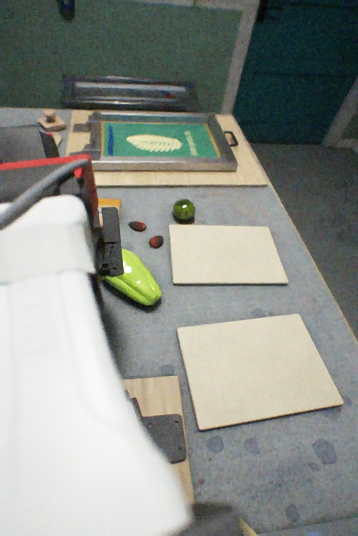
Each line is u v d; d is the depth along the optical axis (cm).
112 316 60.9
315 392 53.5
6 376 11.0
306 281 71.1
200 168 92.8
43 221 16.6
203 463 46.3
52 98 226.7
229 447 47.9
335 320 64.9
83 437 9.6
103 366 11.6
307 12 208.8
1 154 24.7
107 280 61.4
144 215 80.6
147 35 201.1
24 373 10.9
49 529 8.1
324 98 261.1
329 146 293.2
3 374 11.0
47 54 203.4
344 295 179.5
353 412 53.1
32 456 9.2
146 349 57.1
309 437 49.9
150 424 48.0
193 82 227.9
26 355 11.4
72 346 11.9
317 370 56.2
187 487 43.2
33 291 13.4
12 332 12.0
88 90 213.4
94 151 89.5
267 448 48.3
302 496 44.8
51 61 206.9
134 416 10.7
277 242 78.6
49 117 100.9
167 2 188.4
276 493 44.7
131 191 86.6
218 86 233.8
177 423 48.4
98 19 191.3
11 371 11.1
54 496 8.6
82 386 10.9
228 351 57.0
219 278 67.9
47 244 15.1
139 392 50.9
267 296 67.4
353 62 238.3
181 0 188.4
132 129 106.0
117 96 206.2
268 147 283.7
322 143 295.2
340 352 60.2
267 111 264.8
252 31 212.7
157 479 9.1
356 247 207.0
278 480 45.7
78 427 9.8
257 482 45.3
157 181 88.7
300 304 66.8
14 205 16.2
